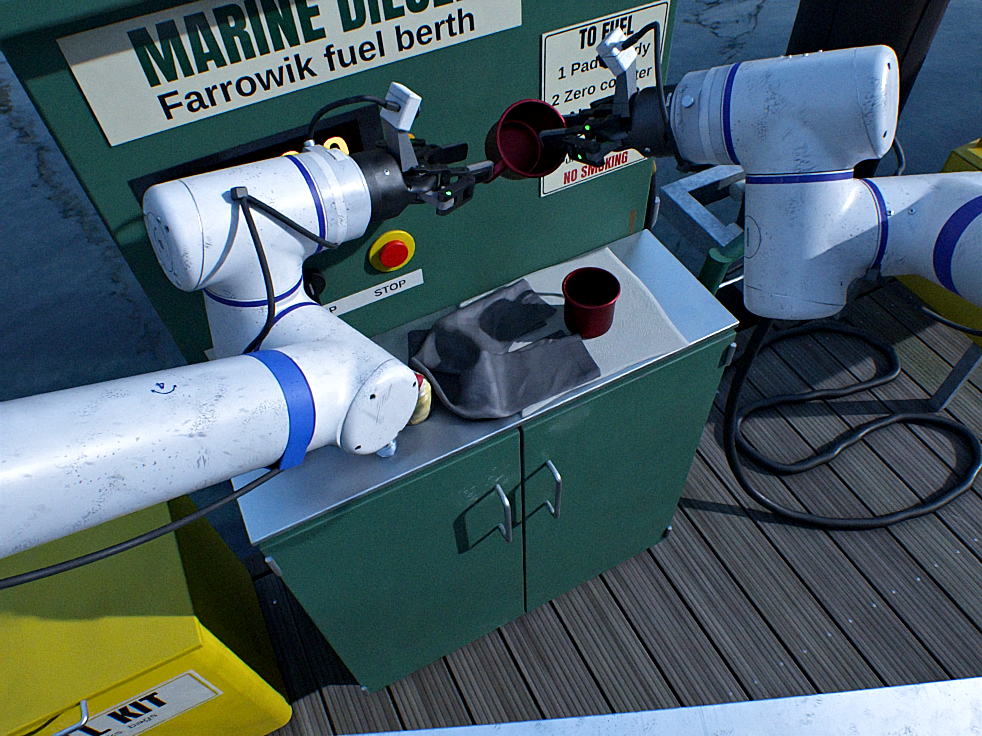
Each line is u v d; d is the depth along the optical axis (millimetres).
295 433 587
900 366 2162
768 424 2082
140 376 519
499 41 878
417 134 918
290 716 1591
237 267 647
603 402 1095
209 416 521
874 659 1658
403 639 1411
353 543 1043
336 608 1171
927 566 1793
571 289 1126
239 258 639
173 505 1332
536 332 1136
